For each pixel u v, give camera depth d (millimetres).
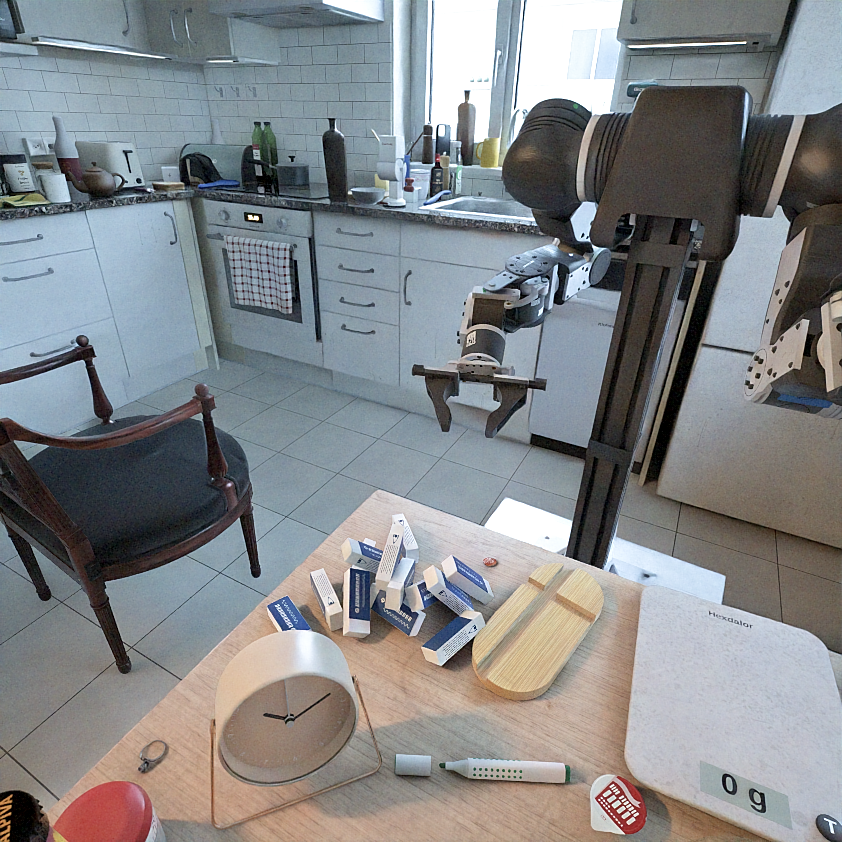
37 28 1903
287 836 384
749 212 570
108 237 2184
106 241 2181
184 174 2518
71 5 1977
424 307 2160
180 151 2860
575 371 1953
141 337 2431
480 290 726
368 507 712
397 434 2331
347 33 2410
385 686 487
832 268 495
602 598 567
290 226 2260
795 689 474
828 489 1632
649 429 1912
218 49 2396
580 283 815
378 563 562
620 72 2115
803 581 1620
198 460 1369
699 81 1888
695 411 1724
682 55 1880
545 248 814
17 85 2157
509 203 2272
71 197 2131
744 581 1615
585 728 457
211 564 1630
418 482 2024
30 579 1563
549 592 583
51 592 1522
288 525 1794
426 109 2524
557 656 504
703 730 440
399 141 1986
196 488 1281
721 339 1598
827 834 374
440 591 528
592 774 425
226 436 1501
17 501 1183
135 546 1165
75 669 1313
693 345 2273
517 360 2060
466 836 386
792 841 372
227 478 1335
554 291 800
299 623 527
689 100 525
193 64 2809
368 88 2470
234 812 396
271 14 2196
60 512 1045
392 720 460
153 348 2500
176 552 1235
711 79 1870
